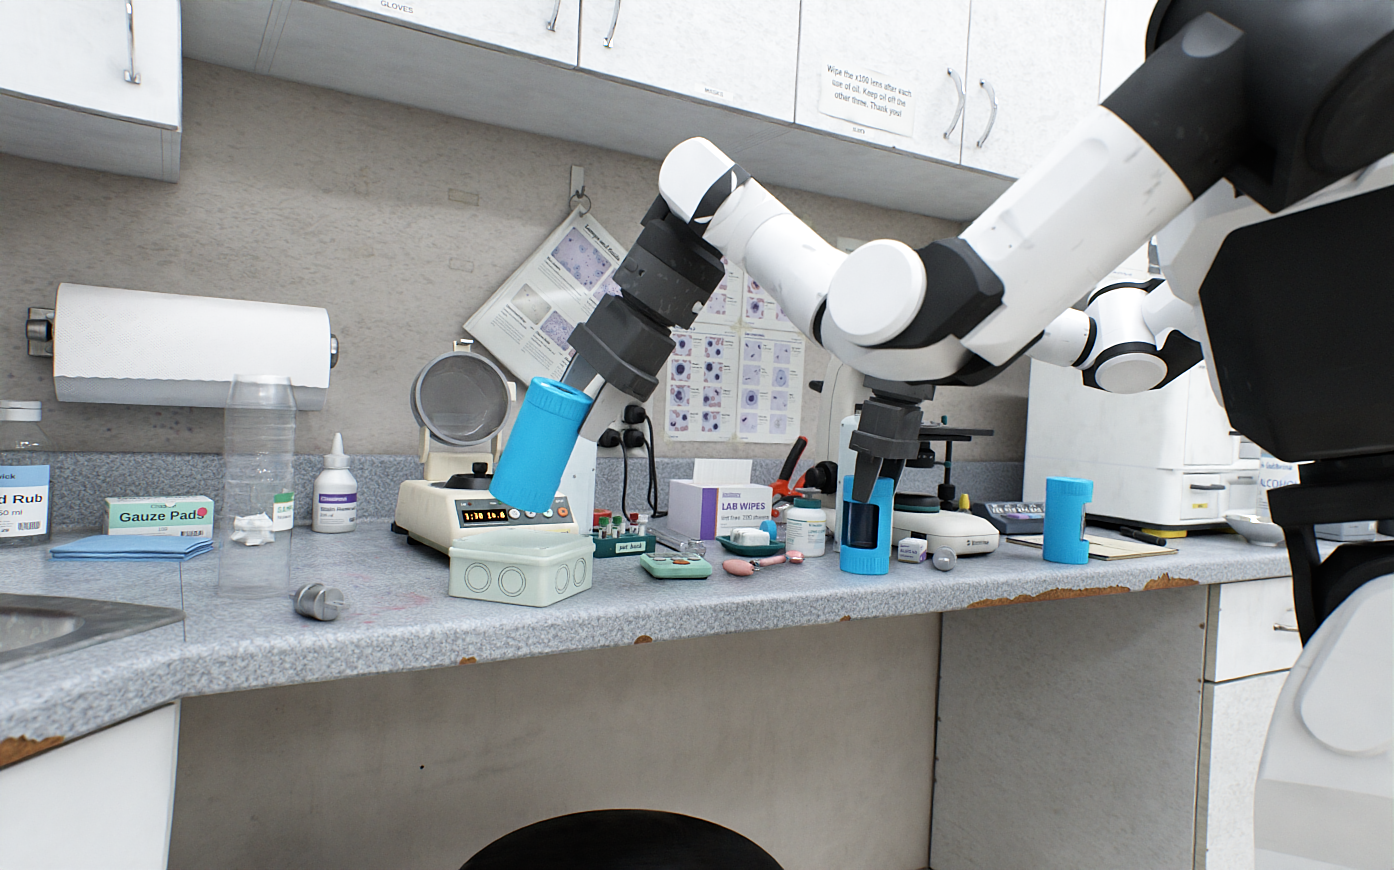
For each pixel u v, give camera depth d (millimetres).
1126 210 576
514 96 1282
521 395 1468
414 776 1411
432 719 1421
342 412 1330
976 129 1526
